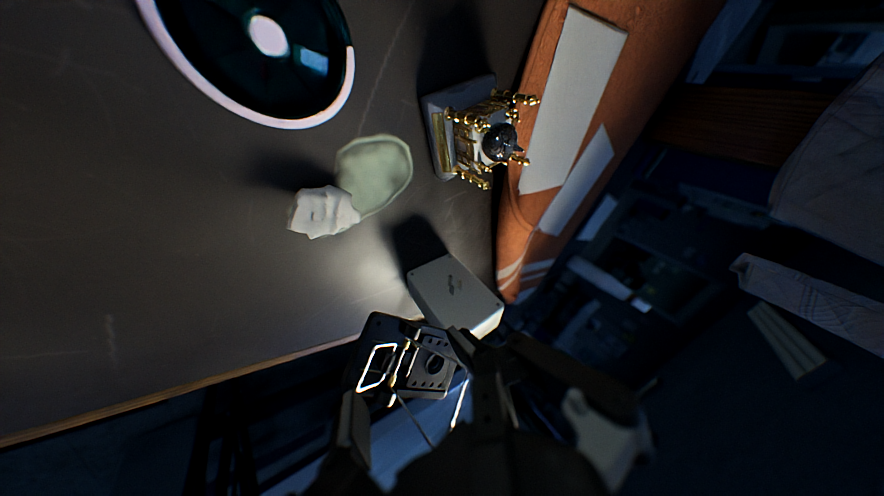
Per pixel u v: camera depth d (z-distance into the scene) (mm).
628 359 5654
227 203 157
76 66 100
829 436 1481
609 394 74
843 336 240
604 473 63
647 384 4707
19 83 94
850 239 271
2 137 98
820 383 1791
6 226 110
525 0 203
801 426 1684
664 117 548
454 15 177
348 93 149
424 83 191
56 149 108
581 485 58
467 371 130
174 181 137
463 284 296
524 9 207
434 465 76
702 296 6873
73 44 97
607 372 5992
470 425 85
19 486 958
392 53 166
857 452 1294
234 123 138
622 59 334
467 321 253
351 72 142
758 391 2295
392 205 238
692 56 485
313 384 1797
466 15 182
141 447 1131
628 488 2836
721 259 4516
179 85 119
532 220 448
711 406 2723
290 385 1643
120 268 143
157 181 132
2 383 138
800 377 1867
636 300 649
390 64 169
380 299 310
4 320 126
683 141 524
